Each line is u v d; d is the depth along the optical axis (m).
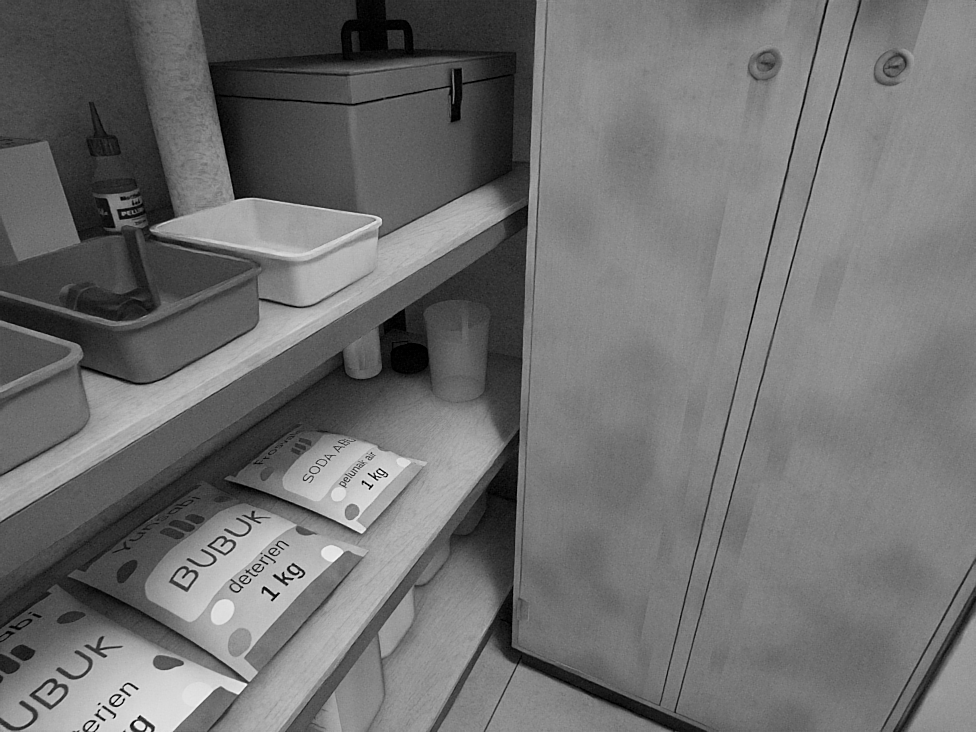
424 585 1.219
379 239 0.685
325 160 0.632
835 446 0.708
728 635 0.903
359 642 0.698
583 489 0.902
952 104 0.531
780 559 0.807
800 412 0.709
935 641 0.761
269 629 0.659
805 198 0.611
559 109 0.678
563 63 0.655
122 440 0.371
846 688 0.852
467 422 1.043
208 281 0.502
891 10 0.521
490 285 1.356
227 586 0.681
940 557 0.712
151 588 0.692
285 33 0.918
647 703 1.049
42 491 0.334
